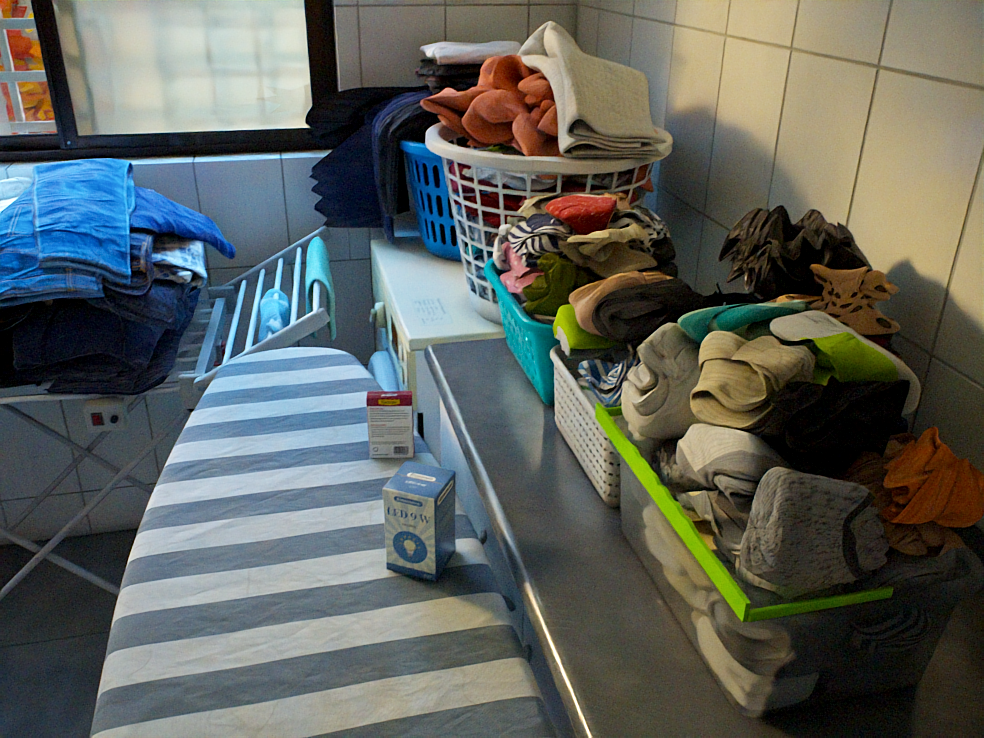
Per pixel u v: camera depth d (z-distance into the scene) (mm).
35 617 2126
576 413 1074
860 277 991
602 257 1151
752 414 740
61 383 1651
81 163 1869
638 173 1510
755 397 735
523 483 1065
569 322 1079
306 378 1434
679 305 978
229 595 959
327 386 1409
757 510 663
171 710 816
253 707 820
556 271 1130
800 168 1269
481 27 2076
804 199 1267
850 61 1140
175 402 2312
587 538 969
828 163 1203
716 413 744
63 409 2250
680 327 886
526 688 846
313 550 1031
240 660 873
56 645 2043
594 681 781
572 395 1081
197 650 885
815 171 1234
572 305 1087
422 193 1890
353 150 2012
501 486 1059
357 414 1327
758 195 1387
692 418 857
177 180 2068
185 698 829
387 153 1857
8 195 1910
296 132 2158
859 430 705
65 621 2115
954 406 1015
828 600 666
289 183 2131
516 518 1001
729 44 1431
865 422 678
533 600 882
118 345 1689
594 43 2018
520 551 947
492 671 863
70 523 1789
